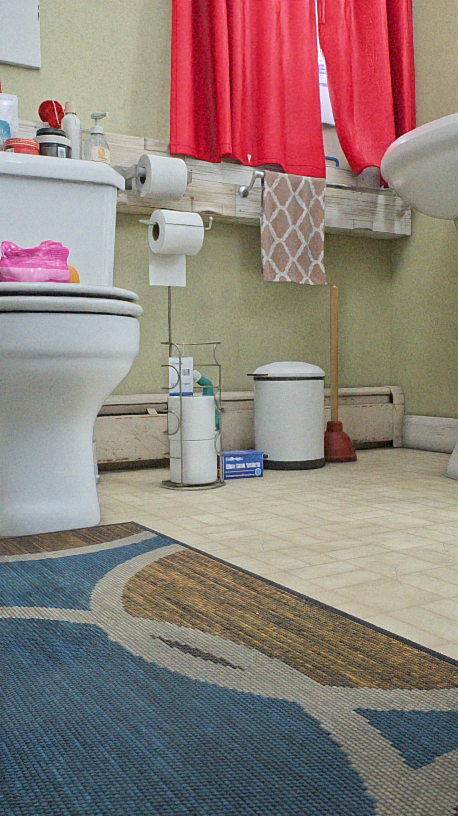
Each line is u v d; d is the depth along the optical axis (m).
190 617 0.789
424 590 0.907
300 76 2.173
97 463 1.950
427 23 2.329
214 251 2.173
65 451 1.251
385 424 2.448
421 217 2.384
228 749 0.515
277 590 0.880
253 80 2.107
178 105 1.965
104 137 1.885
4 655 0.690
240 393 2.183
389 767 0.489
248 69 2.104
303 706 0.579
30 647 0.709
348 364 2.443
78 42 1.943
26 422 1.200
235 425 2.156
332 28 2.205
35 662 0.673
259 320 2.261
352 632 0.738
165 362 2.107
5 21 1.828
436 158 1.643
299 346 2.340
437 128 1.606
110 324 1.146
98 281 1.617
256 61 2.105
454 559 1.050
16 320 1.077
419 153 1.671
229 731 0.540
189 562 1.012
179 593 0.873
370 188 2.234
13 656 0.687
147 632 0.745
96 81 1.972
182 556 1.045
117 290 1.149
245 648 0.700
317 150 2.202
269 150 2.092
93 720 0.560
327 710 0.571
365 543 1.151
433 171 1.666
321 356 2.386
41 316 1.085
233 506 1.473
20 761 0.503
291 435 1.967
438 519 1.323
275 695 0.599
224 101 1.967
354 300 2.445
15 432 1.212
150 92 2.051
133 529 1.225
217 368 2.193
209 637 0.729
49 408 1.187
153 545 1.112
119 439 1.976
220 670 0.650
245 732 0.539
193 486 1.728
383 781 0.473
